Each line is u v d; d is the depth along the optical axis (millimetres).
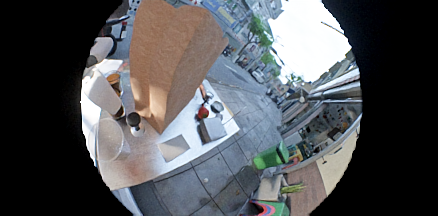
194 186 495
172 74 104
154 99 156
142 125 201
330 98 1342
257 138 1663
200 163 700
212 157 821
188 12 60
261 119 2586
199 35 82
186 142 260
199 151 293
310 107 5376
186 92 252
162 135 242
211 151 869
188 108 404
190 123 356
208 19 68
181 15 64
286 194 494
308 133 5337
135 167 115
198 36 82
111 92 69
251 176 887
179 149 228
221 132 372
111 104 72
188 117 370
